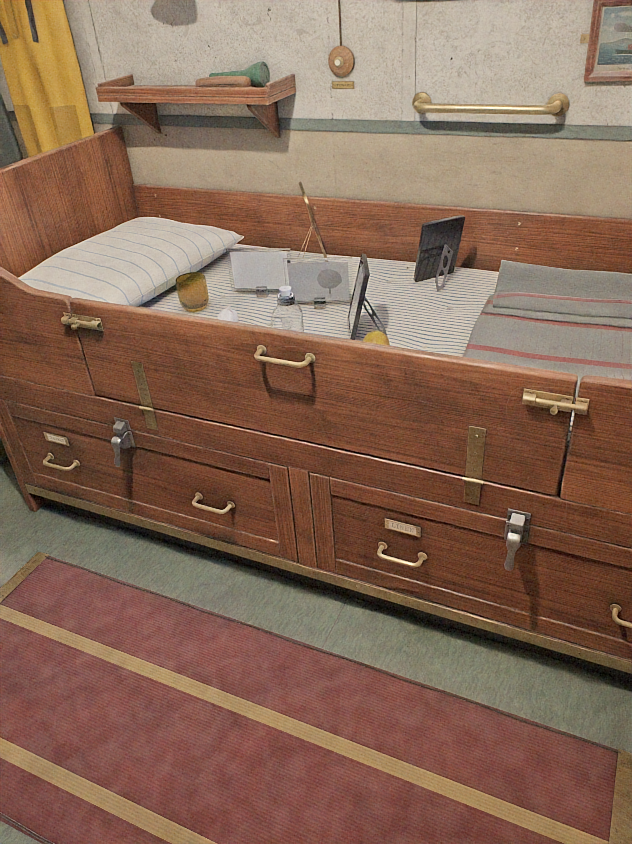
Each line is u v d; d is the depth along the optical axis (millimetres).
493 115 1732
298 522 1666
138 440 1752
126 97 1948
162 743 1506
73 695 1619
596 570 1371
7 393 1881
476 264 1945
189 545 1994
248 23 1862
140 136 2198
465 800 1365
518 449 1285
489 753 1439
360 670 1623
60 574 1944
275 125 1959
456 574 1542
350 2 1728
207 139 2105
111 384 1676
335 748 1470
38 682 1655
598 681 1563
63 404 1801
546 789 1372
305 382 1414
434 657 1643
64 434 1882
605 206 1739
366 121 1869
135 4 1966
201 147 2128
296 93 1912
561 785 1376
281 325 1726
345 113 1885
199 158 2152
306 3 1773
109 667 1677
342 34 1777
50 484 2045
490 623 1574
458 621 1616
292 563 1760
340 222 2050
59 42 2047
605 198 1729
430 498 1444
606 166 1689
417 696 1558
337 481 1533
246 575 1898
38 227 1971
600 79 1581
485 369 1222
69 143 2040
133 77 2095
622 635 1435
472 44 1666
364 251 2069
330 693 1579
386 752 1456
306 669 1635
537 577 1446
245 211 2166
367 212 1997
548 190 1775
